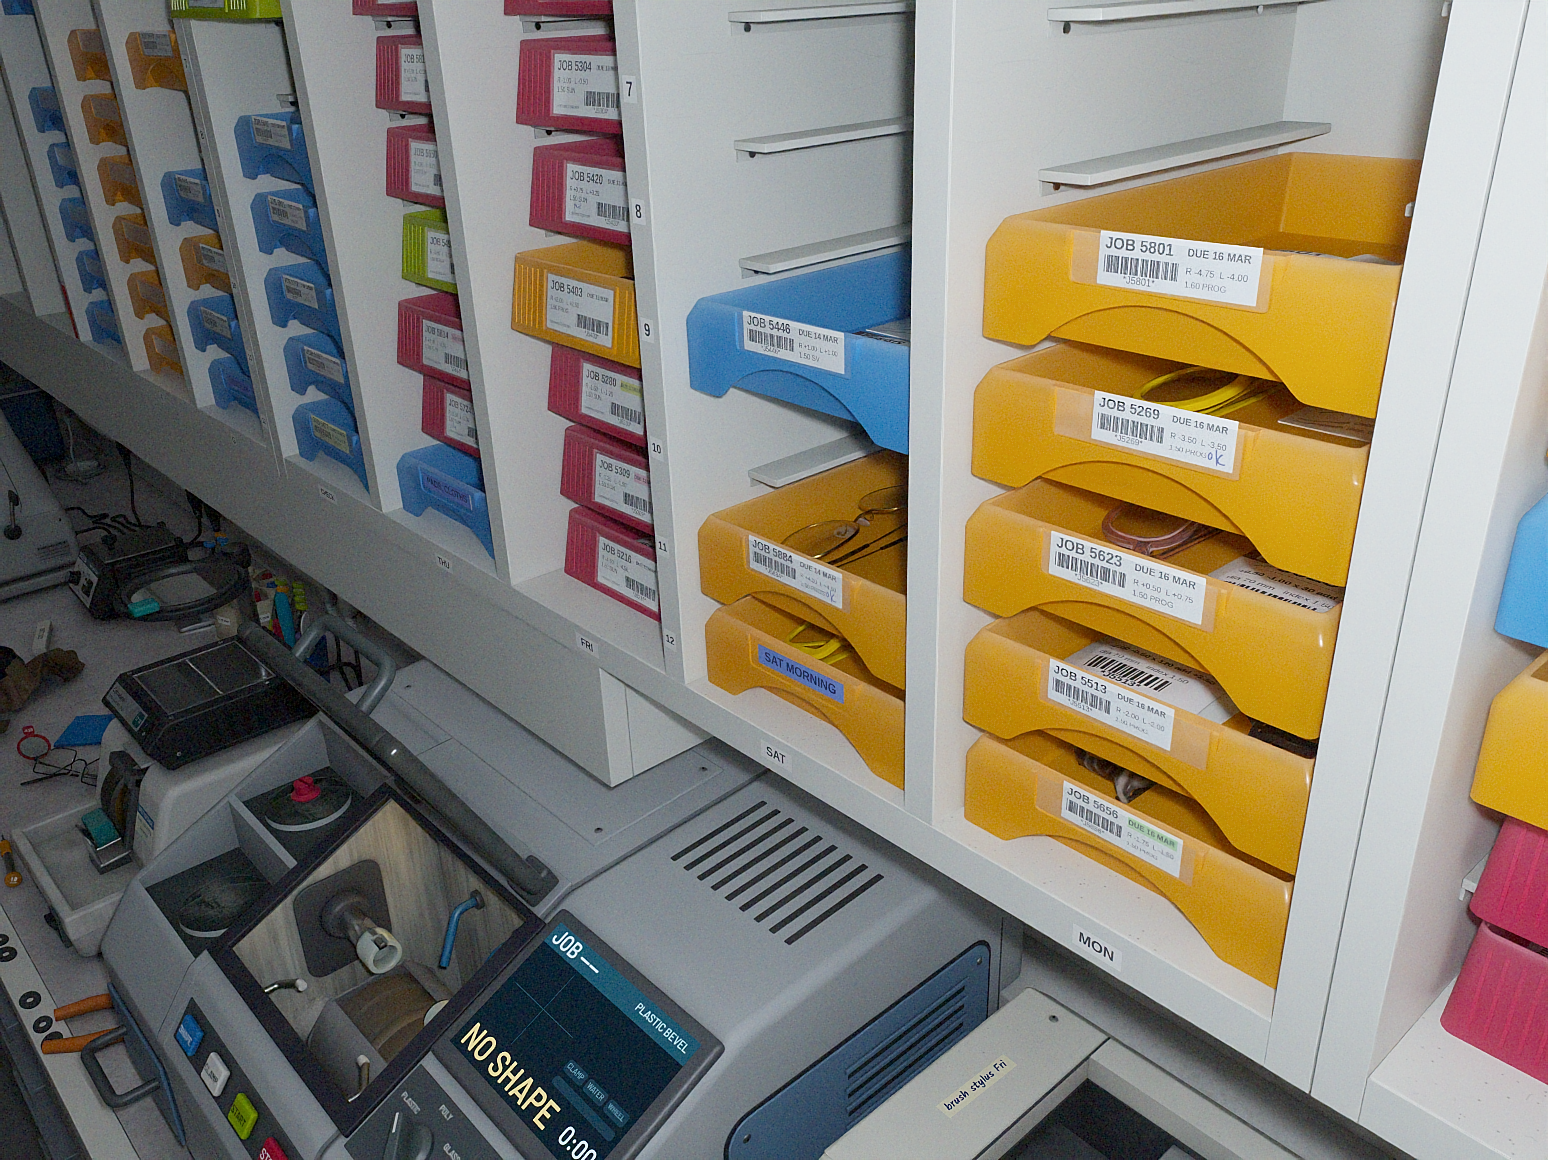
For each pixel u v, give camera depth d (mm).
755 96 670
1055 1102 743
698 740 931
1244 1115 854
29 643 1964
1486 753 423
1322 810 460
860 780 668
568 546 905
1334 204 639
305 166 965
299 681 831
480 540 948
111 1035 1056
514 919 988
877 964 837
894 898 854
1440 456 390
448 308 1002
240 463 1278
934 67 487
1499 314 366
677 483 713
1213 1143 702
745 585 703
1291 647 461
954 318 526
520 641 923
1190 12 570
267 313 1120
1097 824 569
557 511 906
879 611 626
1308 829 467
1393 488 404
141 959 1014
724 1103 768
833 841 911
